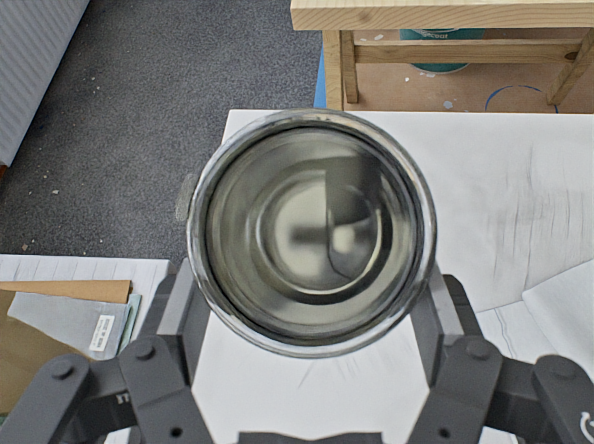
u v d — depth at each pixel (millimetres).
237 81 1627
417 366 409
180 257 1336
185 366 138
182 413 104
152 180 1473
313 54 1644
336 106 1033
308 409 403
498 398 121
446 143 511
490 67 1524
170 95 1633
